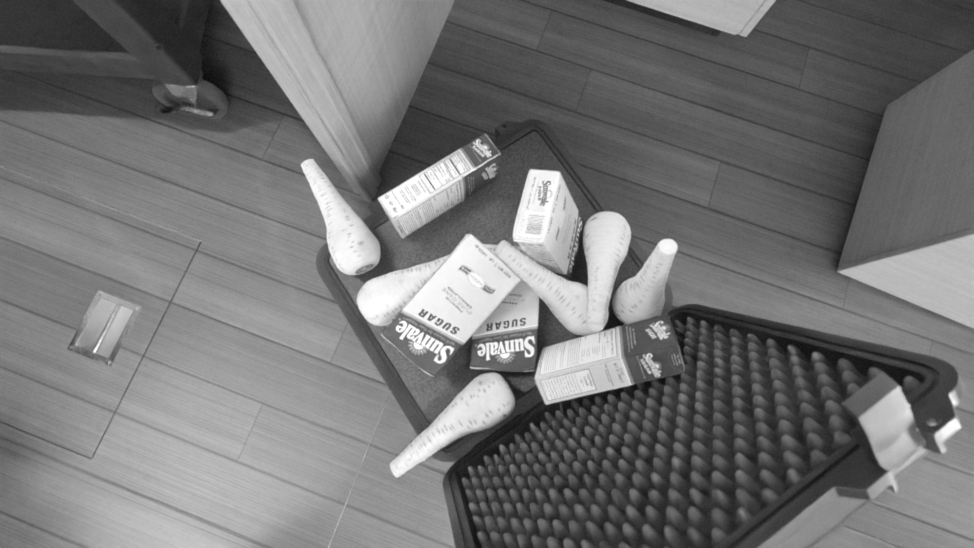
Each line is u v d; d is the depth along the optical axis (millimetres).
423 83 953
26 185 902
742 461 410
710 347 607
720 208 906
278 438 815
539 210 567
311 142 925
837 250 891
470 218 743
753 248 890
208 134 926
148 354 841
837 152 931
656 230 896
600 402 619
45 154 915
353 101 702
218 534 784
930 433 331
